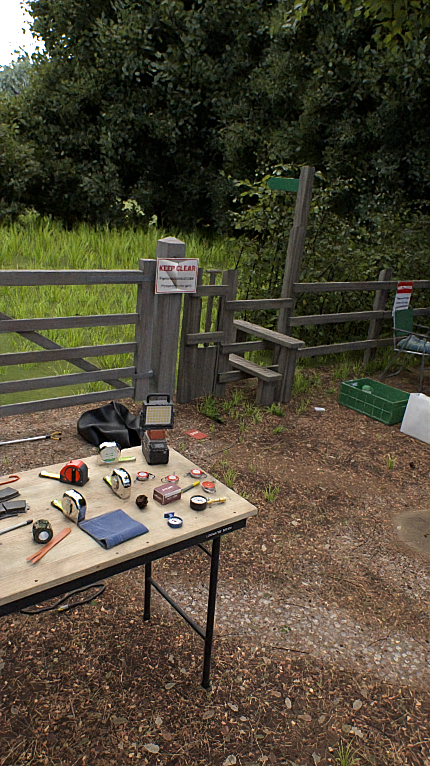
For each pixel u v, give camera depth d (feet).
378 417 16.981
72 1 54.703
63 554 5.224
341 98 44.444
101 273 13.809
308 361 22.145
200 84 56.208
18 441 13.201
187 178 62.741
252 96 55.891
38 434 13.762
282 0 45.807
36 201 61.465
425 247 29.406
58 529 5.585
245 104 53.843
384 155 43.190
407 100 38.915
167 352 15.606
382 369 22.373
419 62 36.348
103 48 54.280
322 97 46.168
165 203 67.464
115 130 58.842
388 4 24.058
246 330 18.334
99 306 26.149
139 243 50.592
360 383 18.521
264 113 54.514
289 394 17.805
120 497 6.254
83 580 5.120
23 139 59.515
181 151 60.309
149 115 56.961
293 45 49.876
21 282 12.667
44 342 13.628
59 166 58.995
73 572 5.003
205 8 53.840
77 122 60.225
